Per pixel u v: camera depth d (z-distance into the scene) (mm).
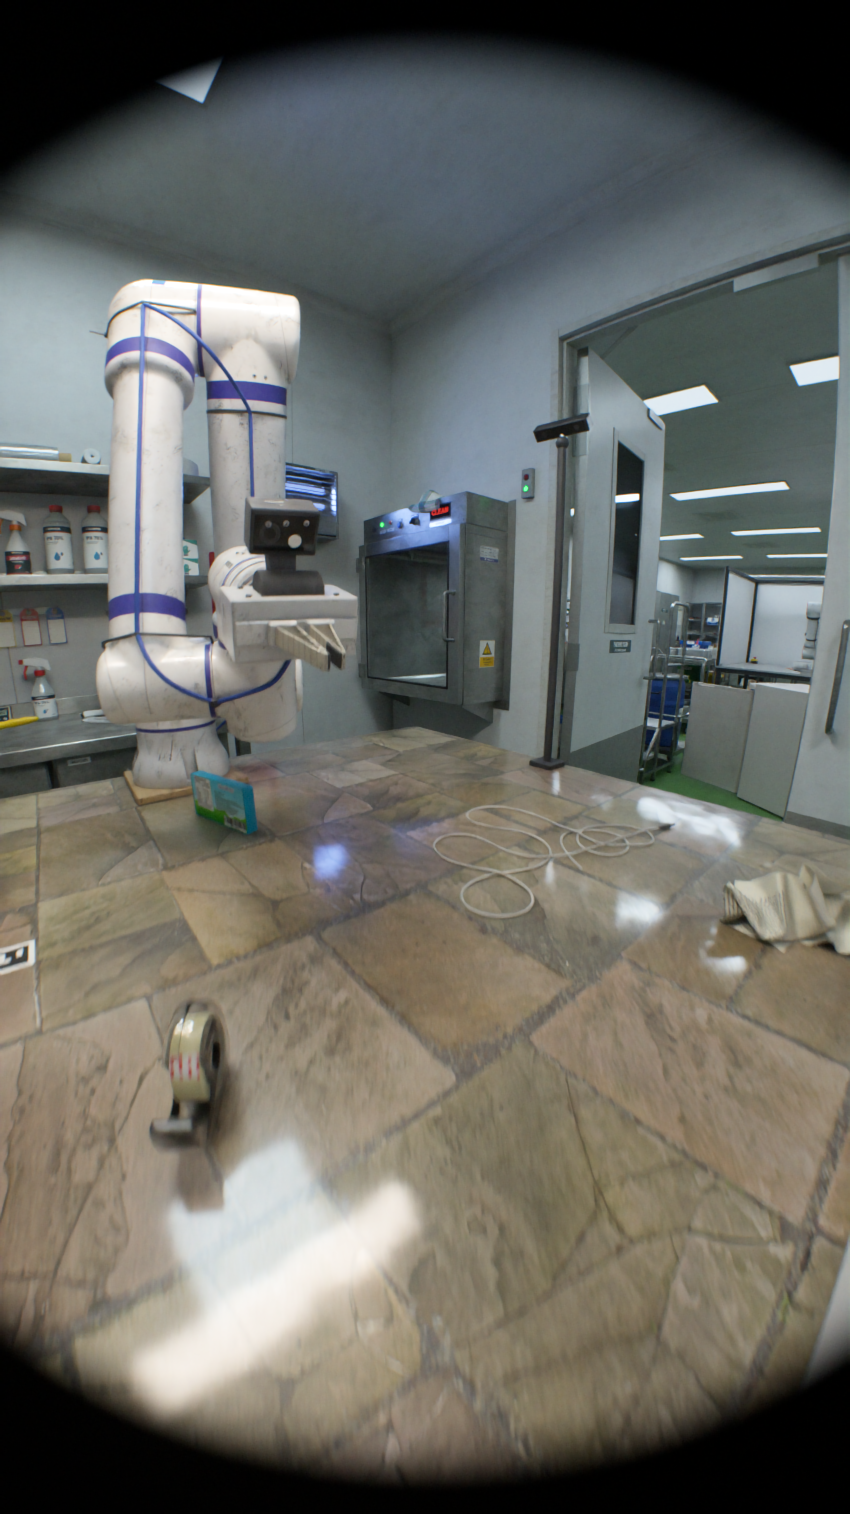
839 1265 179
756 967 419
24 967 399
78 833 700
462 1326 175
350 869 621
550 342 1520
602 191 1201
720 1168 242
